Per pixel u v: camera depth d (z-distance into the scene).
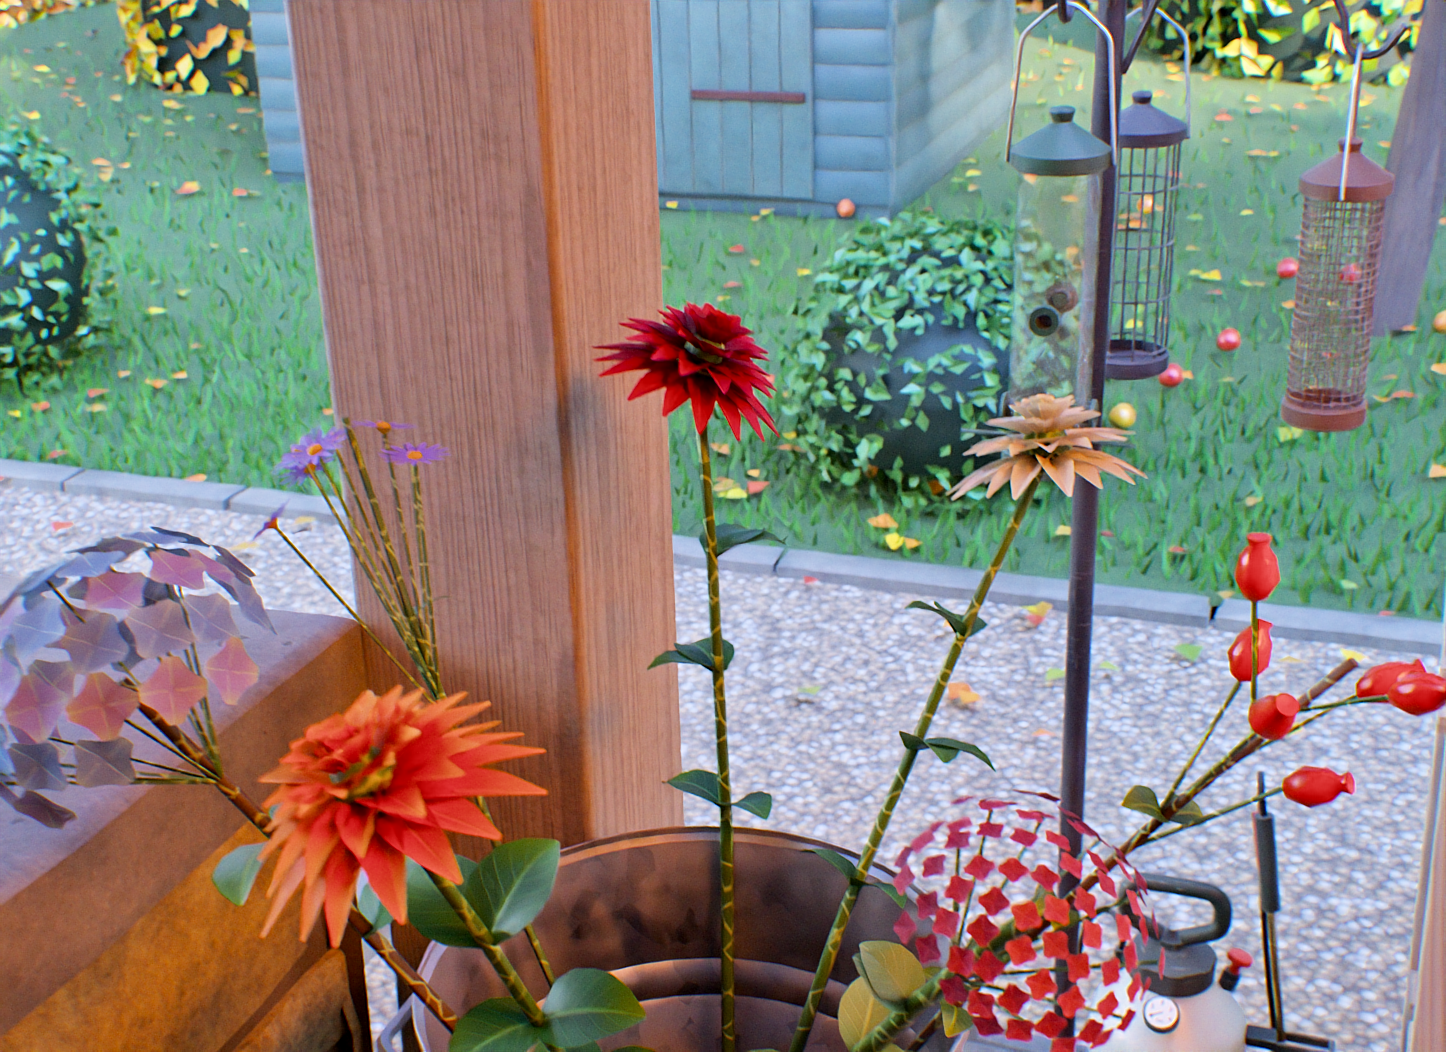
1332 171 1.684
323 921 1.048
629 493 1.010
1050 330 1.586
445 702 0.570
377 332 0.944
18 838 0.816
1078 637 1.939
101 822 0.834
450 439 0.953
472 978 0.886
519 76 0.868
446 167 0.898
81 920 0.826
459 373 0.937
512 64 0.867
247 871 0.739
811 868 0.927
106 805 0.843
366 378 0.956
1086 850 0.571
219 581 0.777
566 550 0.954
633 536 1.021
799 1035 0.898
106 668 0.961
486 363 0.930
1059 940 0.548
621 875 0.937
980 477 0.881
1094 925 0.555
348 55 0.894
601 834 1.025
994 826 0.566
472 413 0.943
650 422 1.027
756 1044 0.968
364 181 0.915
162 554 0.713
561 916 0.927
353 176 0.916
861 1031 0.689
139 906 0.863
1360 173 1.676
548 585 0.965
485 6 0.861
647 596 1.050
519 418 0.935
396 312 0.936
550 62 0.867
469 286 0.917
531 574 0.966
